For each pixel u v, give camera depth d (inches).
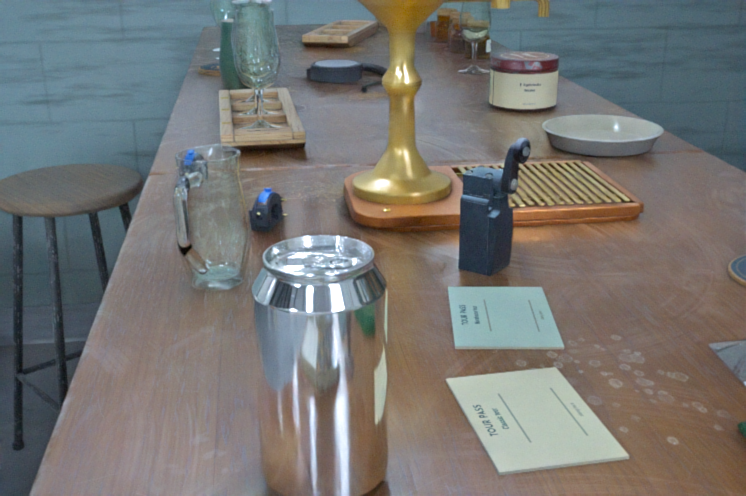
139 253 31.42
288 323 16.33
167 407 21.65
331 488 17.48
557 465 19.20
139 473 19.12
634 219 34.44
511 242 29.74
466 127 49.26
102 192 75.08
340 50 76.59
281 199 34.40
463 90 59.33
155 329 25.70
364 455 17.55
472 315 26.29
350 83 61.98
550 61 52.01
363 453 17.52
